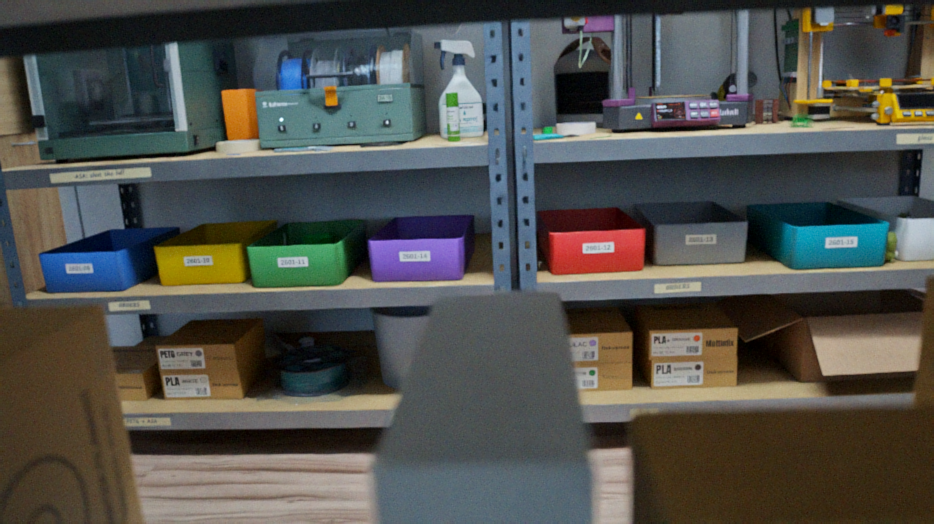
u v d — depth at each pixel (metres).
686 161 2.091
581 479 0.228
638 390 1.697
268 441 1.813
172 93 1.601
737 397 1.627
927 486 0.204
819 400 1.604
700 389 1.682
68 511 0.400
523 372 0.304
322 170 1.541
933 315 0.408
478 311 0.393
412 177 2.147
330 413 1.678
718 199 2.112
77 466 0.411
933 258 1.571
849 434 0.238
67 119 1.765
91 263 1.661
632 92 1.626
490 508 0.233
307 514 1.479
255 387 1.834
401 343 1.728
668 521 0.197
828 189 2.086
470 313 0.390
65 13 0.427
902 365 1.564
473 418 0.264
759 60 2.011
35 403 0.377
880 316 1.631
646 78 2.041
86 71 1.808
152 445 1.815
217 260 1.682
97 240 1.914
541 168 2.119
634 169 2.105
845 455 0.225
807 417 0.252
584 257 1.606
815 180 2.082
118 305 1.642
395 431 0.256
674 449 0.236
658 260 1.652
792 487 0.209
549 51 2.038
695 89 2.040
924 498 0.198
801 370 1.677
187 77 1.635
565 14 0.444
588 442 0.241
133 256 1.714
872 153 2.054
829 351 1.592
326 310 2.263
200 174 1.558
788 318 1.678
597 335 1.674
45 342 0.388
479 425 0.258
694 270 1.602
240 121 1.789
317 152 1.535
